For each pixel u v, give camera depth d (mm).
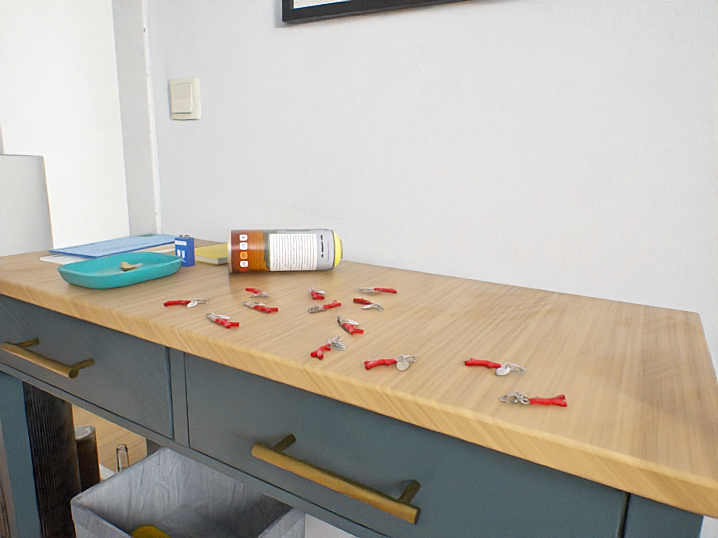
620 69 612
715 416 353
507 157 700
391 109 777
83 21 1768
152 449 1260
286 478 484
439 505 398
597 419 345
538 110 668
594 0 613
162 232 1111
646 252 633
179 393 551
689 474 287
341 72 811
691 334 522
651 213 622
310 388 423
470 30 695
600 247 659
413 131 765
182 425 558
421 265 798
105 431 1761
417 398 371
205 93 972
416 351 459
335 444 443
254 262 719
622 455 304
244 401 495
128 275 646
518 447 336
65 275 645
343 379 403
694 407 365
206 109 979
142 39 1015
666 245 620
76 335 637
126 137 1096
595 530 337
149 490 1003
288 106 877
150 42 1026
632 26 598
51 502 1025
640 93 606
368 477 431
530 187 691
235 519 1005
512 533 369
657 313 593
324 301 609
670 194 609
